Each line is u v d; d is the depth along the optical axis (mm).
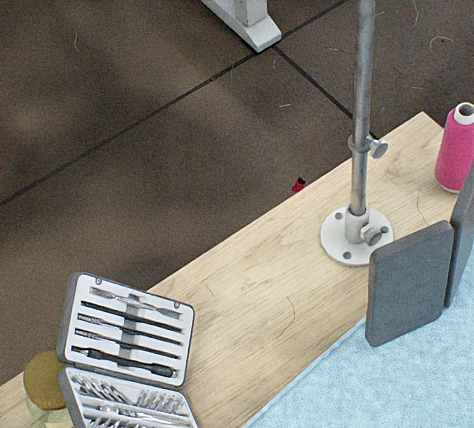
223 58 2569
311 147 2402
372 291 1105
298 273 1255
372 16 1010
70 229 2311
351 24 2610
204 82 2529
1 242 2301
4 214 2343
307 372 1177
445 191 1310
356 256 1257
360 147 1144
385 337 1180
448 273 1157
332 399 1157
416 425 1135
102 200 2350
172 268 2241
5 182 2393
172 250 2266
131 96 2517
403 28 2593
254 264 1265
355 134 1134
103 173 2392
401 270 1093
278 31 2564
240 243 1283
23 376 1087
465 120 1224
